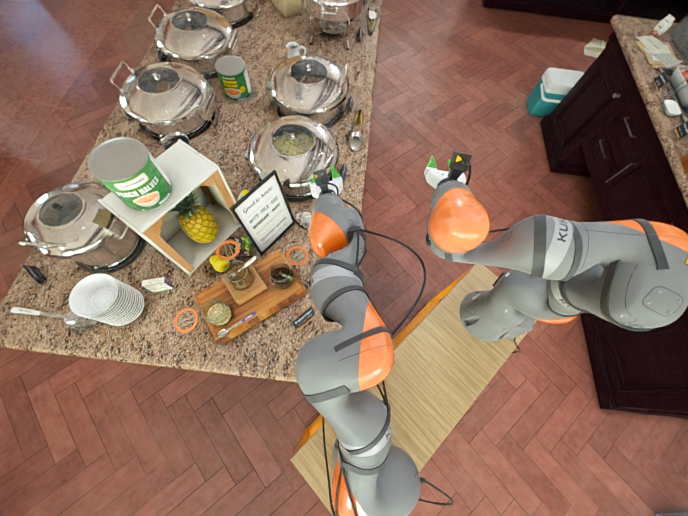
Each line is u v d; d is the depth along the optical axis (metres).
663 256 0.561
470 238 0.626
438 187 0.752
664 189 1.757
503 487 1.781
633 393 1.802
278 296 1.155
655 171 1.822
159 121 1.351
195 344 1.120
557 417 1.950
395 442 1.143
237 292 1.100
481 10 3.743
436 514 1.710
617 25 2.156
